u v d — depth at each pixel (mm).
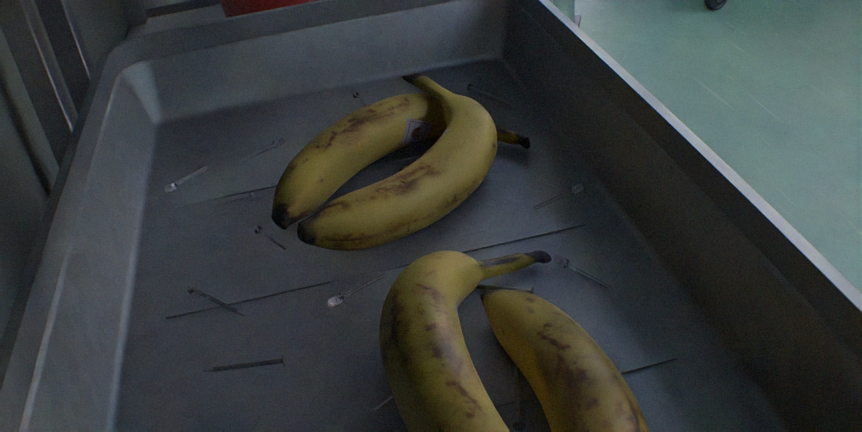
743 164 1291
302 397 376
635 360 373
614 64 485
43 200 1044
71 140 473
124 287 454
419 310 358
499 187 513
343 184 535
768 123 1394
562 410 313
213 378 392
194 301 443
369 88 658
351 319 420
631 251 445
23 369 321
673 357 372
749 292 356
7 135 960
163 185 559
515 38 647
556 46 569
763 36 1711
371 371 387
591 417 303
